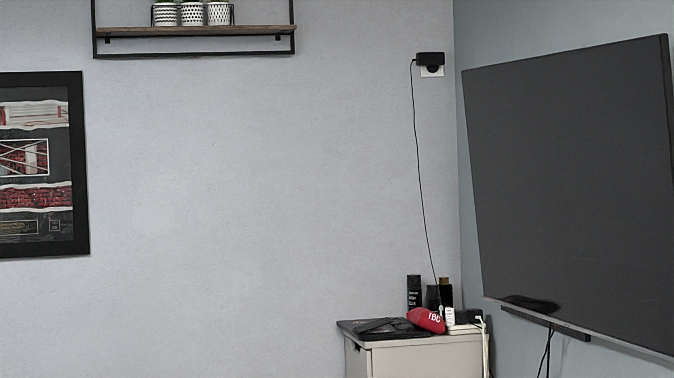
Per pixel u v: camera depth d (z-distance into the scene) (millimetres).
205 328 4182
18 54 4026
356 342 4049
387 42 4280
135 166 4116
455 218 4352
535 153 3247
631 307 2813
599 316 2984
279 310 4233
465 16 4189
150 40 4112
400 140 4301
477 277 4181
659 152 2601
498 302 3648
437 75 4313
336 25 4241
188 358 4174
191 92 4146
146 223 4130
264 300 4221
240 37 4174
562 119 3056
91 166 4086
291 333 4244
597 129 2874
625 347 3051
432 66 4298
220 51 4161
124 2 4090
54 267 4072
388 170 4296
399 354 3958
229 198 4184
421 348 3973
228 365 4203
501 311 3954
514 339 3844
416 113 4310
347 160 4265
